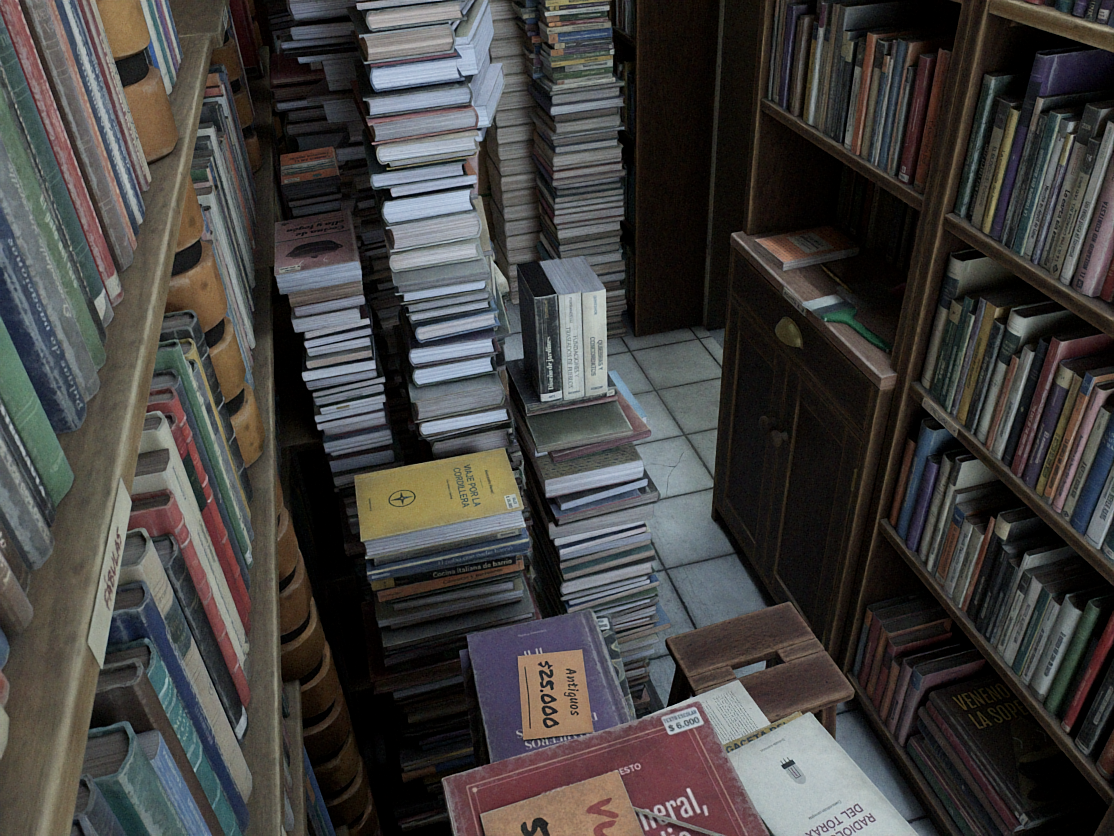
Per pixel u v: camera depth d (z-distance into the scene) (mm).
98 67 625
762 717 1466
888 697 1927
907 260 1922
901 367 1616
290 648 1115
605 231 3294
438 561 1165
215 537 715
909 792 1945
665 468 2879
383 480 1216
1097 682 1330
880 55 1530
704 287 3507
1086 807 1601
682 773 619
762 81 1932
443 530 1156
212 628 660
